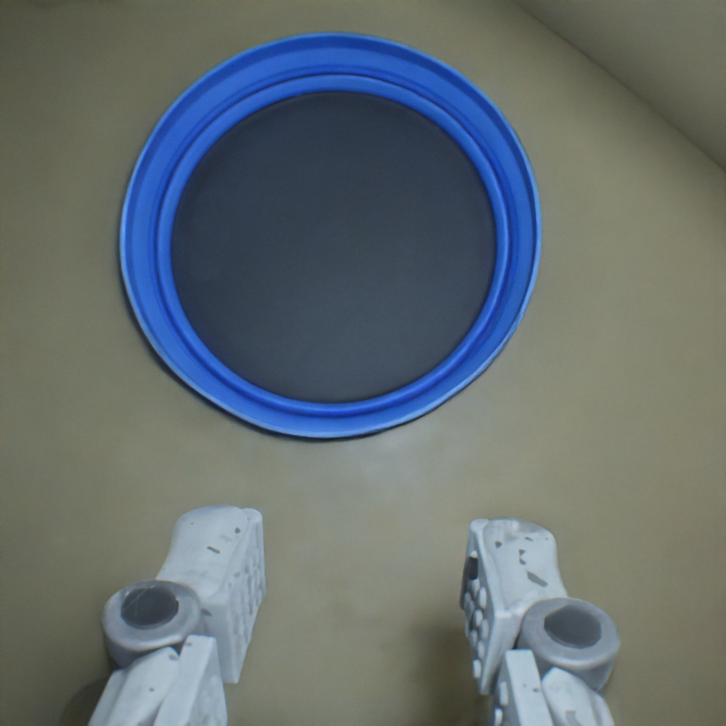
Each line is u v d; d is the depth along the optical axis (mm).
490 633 81
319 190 291
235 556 88
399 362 283
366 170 293
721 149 286
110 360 288
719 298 290
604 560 274
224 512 96
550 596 82
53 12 314
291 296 286
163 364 288
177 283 289
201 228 292
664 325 288
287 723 266
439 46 308
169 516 279
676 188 297
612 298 290
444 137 298
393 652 270
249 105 293
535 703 65
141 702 62
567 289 291
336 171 293
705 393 284
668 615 270
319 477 280
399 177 293
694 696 264
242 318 286
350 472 281
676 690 265
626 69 292
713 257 292
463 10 311
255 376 284
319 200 290
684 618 270
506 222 281
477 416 283
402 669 269
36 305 292
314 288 286
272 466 281
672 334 287
